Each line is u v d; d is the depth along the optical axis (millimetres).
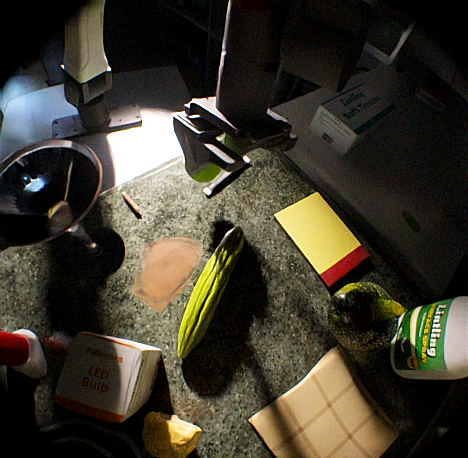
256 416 276
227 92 227
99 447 233
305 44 169
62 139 219
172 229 367
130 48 1351
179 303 323
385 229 514
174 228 368
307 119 627
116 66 1375
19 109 512
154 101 583
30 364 250
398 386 319
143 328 302
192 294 305
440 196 595
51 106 529
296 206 414
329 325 312
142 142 521
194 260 349
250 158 453
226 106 236
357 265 393
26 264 307
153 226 364
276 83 1413
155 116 561
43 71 1771
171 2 1708
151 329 304
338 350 325
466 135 780
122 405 171
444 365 243
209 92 1911
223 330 318
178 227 370
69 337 281
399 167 611
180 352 285
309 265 379
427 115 771
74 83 390
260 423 273
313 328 338
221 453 257
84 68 360
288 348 321
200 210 389
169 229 366
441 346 254
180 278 335
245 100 227
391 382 321
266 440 267
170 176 407
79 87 391
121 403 171
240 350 311
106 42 1246
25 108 516
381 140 647
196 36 1864
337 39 158
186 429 222
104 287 315
